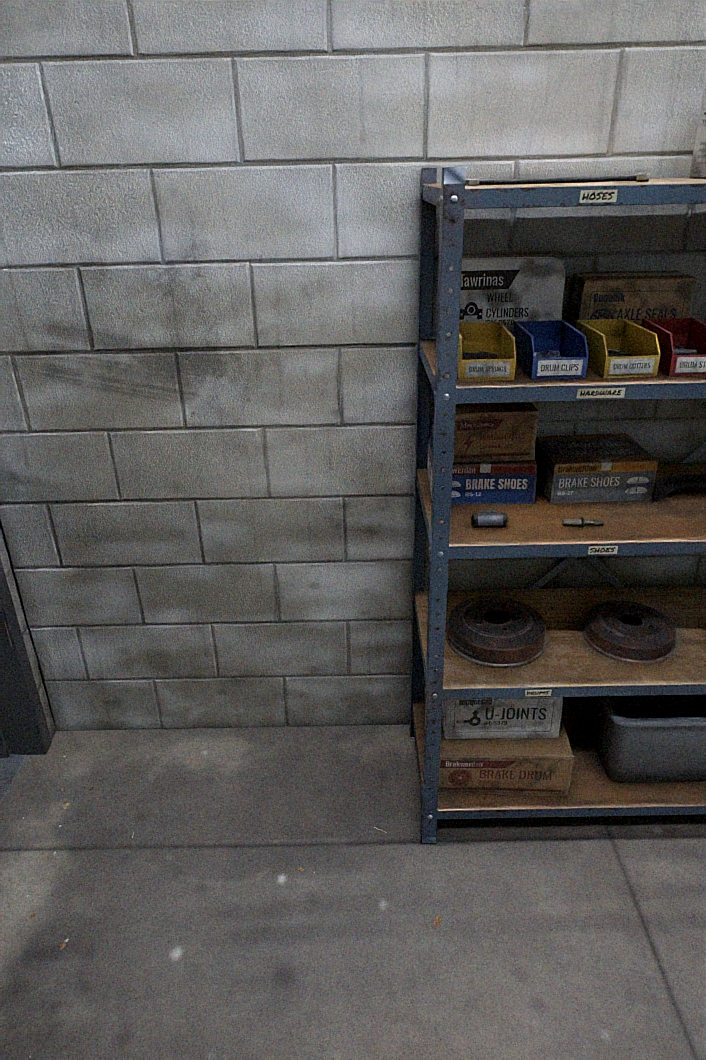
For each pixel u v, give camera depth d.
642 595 2.006
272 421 1.843
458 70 1.498
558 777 1.849
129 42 1.474
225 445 1.871
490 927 1.684
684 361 1.364
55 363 1.773
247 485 1.923
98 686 2.228
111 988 1.577
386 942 1.657
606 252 1.664
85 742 2.262
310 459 1.891
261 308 1.715
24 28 1.462
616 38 1.475
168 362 1.773
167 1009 1.534
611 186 1.190
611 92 1.517
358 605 2.097
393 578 2.057
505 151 1.566
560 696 1.677
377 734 2.266
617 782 1.916
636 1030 1.478
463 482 1.652
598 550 1.500
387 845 1.894
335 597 2.084
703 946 1.633
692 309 1.720
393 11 1.453
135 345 1.752
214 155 1.568
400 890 1.775
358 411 1.832
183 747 2.233
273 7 1.448
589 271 1.680
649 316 1.554
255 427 1.853
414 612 2.087
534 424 1.608
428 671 1.638
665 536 1.512
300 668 2.201
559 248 1.657
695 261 1.671
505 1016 1.508
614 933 1.665
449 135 1.552
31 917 1.731
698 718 1.787
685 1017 1.498
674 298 1.534
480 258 1.503
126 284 1.688
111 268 1.672
